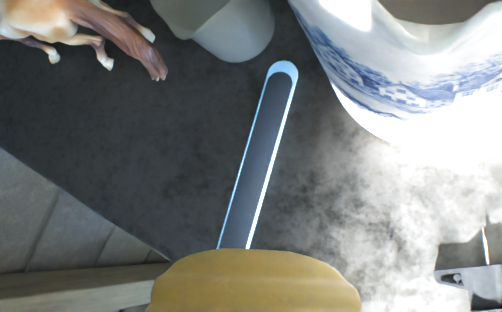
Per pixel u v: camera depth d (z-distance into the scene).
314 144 0.368
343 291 0.207
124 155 0.420
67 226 0.824
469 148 0.332
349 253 0.347
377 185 0.349
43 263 0.807
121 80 0.434
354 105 0.295
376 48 0.172
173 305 0.193
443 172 0.335
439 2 0.350
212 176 0.390
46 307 0.719
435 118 0.246
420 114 0.240
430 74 0.178
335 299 0.201
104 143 0.429
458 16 0.344
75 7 0.324
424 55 0.136
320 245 0.354
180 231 0.391
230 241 0.372
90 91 0.444
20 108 0.469
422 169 0.340
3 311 0.632
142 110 0.422
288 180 0.370
